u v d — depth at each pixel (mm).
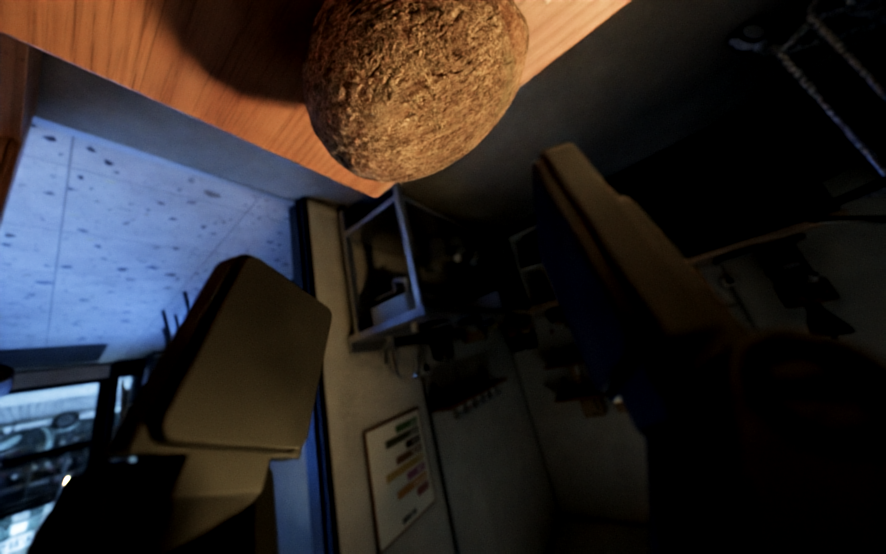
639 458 2367
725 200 1782
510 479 2221
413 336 1876
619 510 2406
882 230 1785
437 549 1449
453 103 132
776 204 1649
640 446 2372
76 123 939
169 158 1142
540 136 1570
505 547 1880
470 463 1902
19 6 129
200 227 1593
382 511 1272
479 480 1914
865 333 1778
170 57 160
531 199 2261
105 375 3618
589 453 2584
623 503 2395
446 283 2530
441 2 115
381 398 1507
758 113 1782
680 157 1943
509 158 1688
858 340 1790
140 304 2324
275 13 153
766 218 1666
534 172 50
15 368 3027
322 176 1449
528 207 2387
